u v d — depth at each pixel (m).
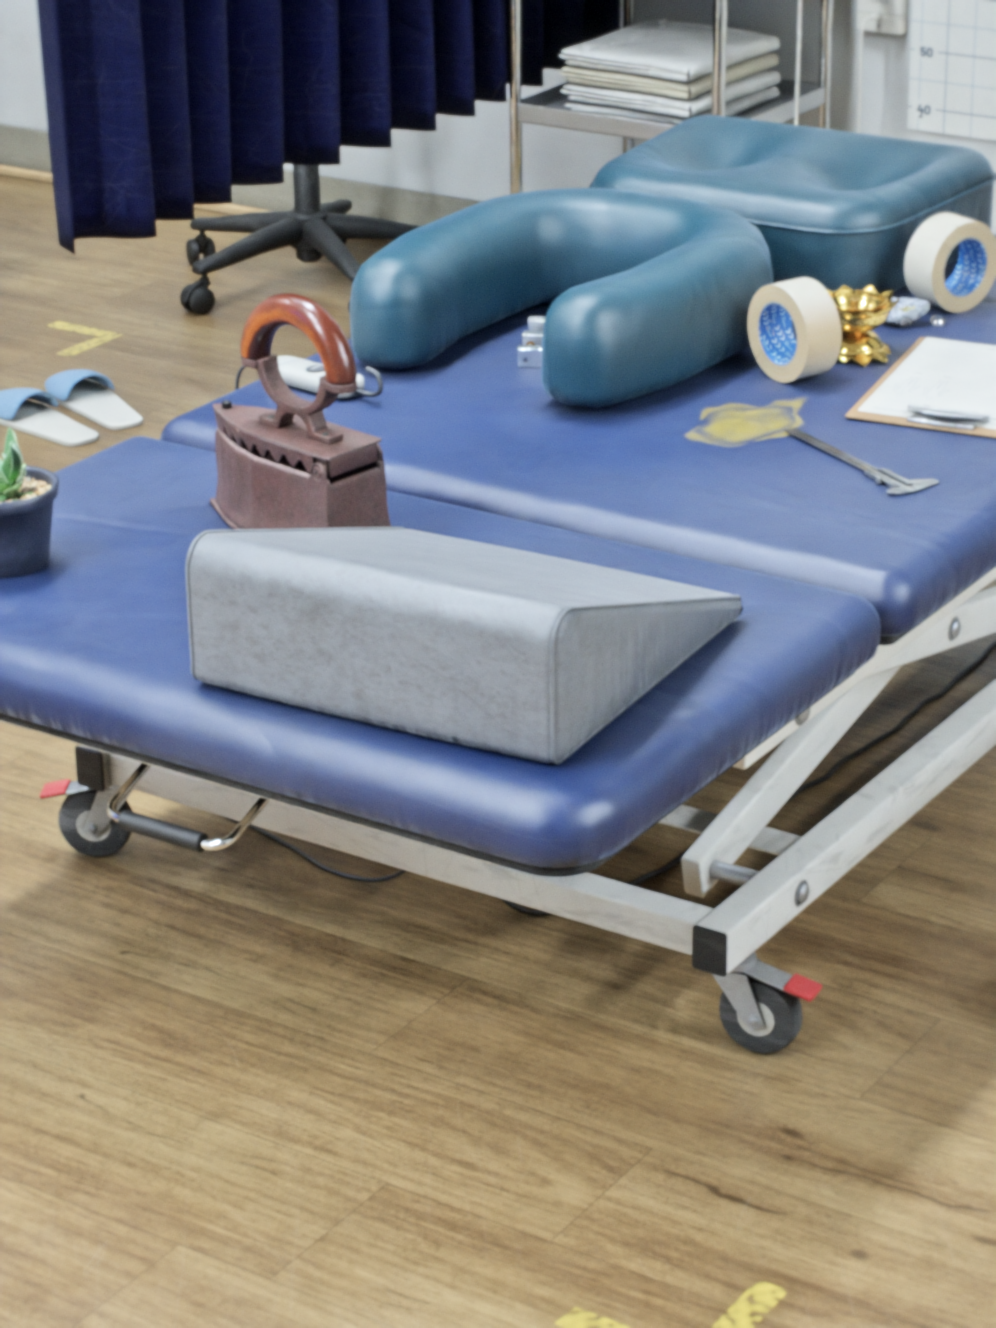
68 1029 3.353
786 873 3.318
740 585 3.222
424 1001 3.398
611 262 4.061
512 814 2.786
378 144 5.048
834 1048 3.296
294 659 2.922
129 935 3.544
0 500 3.249
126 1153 3.127
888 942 3.505
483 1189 3.059
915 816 3.793
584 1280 2.917
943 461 3.552
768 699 3.013
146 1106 3.208
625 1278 2.919
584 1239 2.979
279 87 4.793
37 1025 3.362
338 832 3.466
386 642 2.861
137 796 3.872
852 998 3.391
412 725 2.882
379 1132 3.157
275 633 2.922
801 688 3.065
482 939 3.524
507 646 2.796
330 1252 2.964
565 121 5.297
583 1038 3.321
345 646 2.886
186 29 4.644
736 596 3.119
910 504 3.430
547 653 2.779
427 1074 3.258
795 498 3.451
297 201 5.794
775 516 3.402
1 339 5.582
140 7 4.545
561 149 5.857
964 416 3.646
